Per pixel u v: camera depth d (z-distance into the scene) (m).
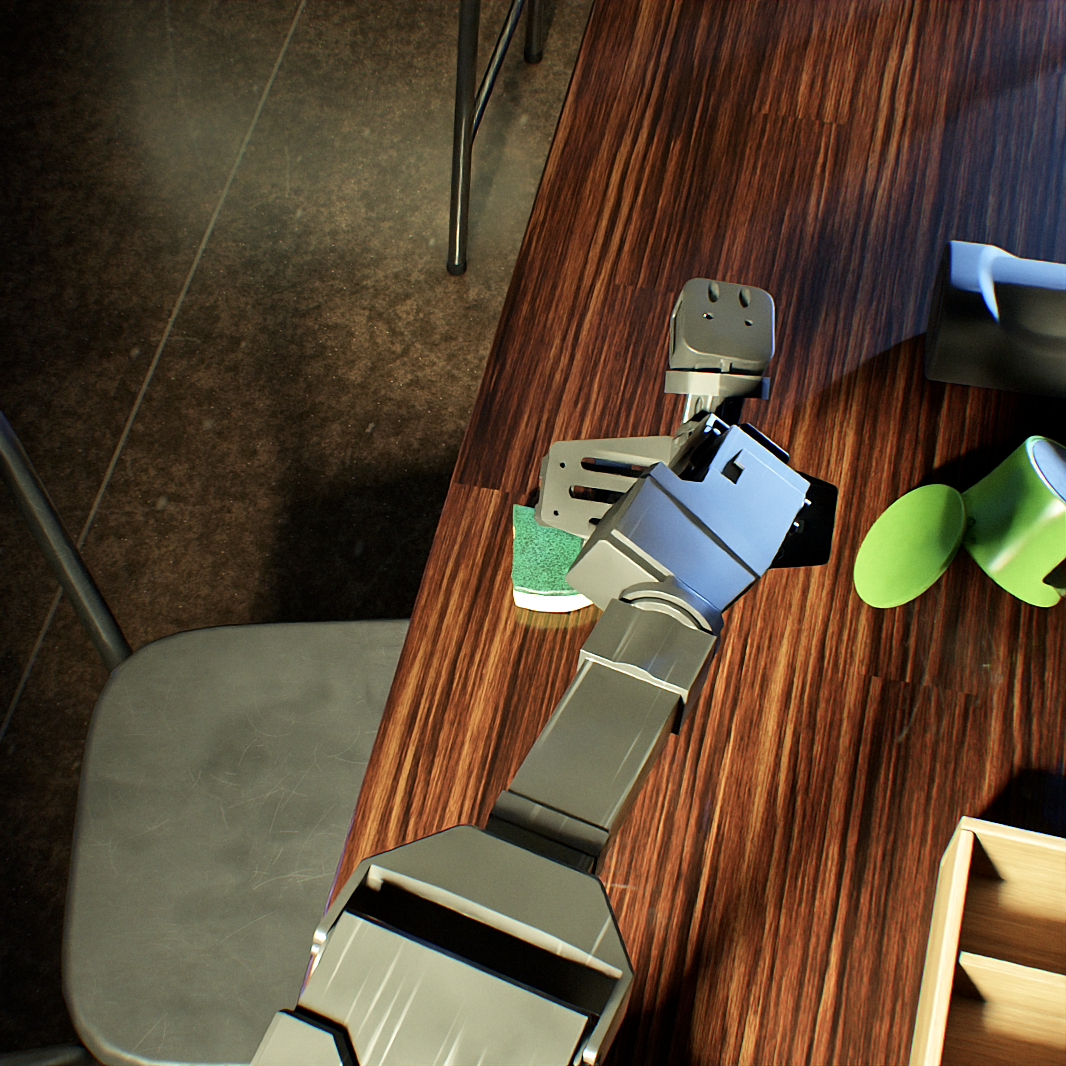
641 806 1.080
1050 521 1.065
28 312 2.458
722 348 0.864
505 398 1.241
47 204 2.560
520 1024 0.565
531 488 1.202
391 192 2.550
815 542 0.902
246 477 2.305
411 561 2.231
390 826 1.079
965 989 0.995
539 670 1.130
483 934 0.600
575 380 1.247
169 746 1.418
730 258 1.299
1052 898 1.033
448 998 0.570
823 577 1.158
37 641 2.190
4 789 2.088
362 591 2.211
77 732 2.124
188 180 2.575
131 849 1.372
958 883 0.975
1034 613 1.139
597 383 1.245
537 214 1.327
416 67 2.677
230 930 1.339
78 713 2.137
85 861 1.366
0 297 2.474
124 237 2.523
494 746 1.104
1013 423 1.215
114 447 2.336
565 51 2.684
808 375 1.242
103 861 1.367
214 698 1.438
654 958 1.031
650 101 1.383
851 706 1.110
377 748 1.106
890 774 1.085
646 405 1.234
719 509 0.749
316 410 2.356
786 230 1.311
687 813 1.077
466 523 1.189
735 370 0.870
